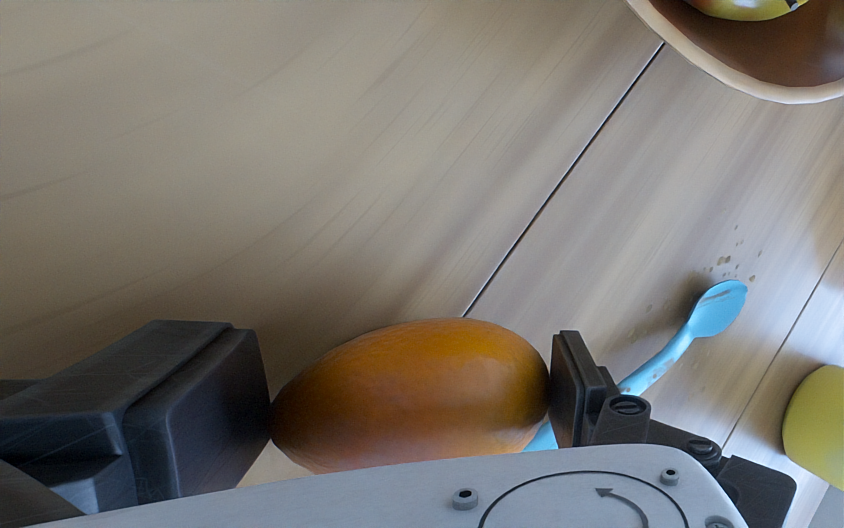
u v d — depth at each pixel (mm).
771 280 301
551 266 196
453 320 143
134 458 104
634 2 126
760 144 260
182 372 111
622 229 214
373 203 149
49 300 131
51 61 126
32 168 127
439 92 153
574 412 139
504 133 169
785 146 274
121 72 128
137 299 135
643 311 236
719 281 268
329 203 144
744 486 129
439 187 159
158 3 129
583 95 184
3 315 131
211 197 135
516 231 182
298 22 136
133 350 114
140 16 128
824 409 338
